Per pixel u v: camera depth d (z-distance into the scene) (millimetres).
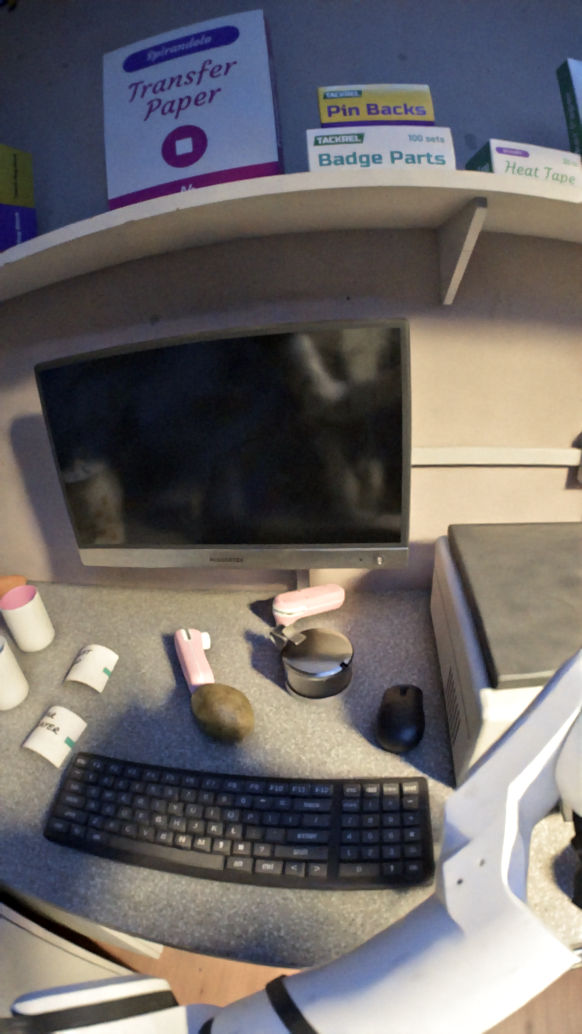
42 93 459
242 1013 98
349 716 563
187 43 343
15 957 379
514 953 82
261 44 339
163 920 319
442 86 422
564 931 250
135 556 654
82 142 512
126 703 604
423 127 329
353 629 722
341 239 563
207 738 545
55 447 591
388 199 369
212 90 379
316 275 592
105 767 477
